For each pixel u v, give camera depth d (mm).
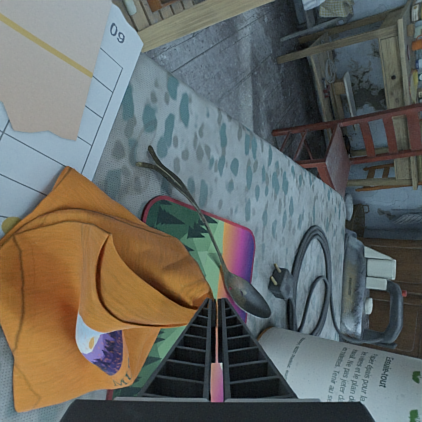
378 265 759
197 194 329
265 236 444
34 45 202
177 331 303
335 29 2518
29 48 199
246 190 404
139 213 271
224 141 367
